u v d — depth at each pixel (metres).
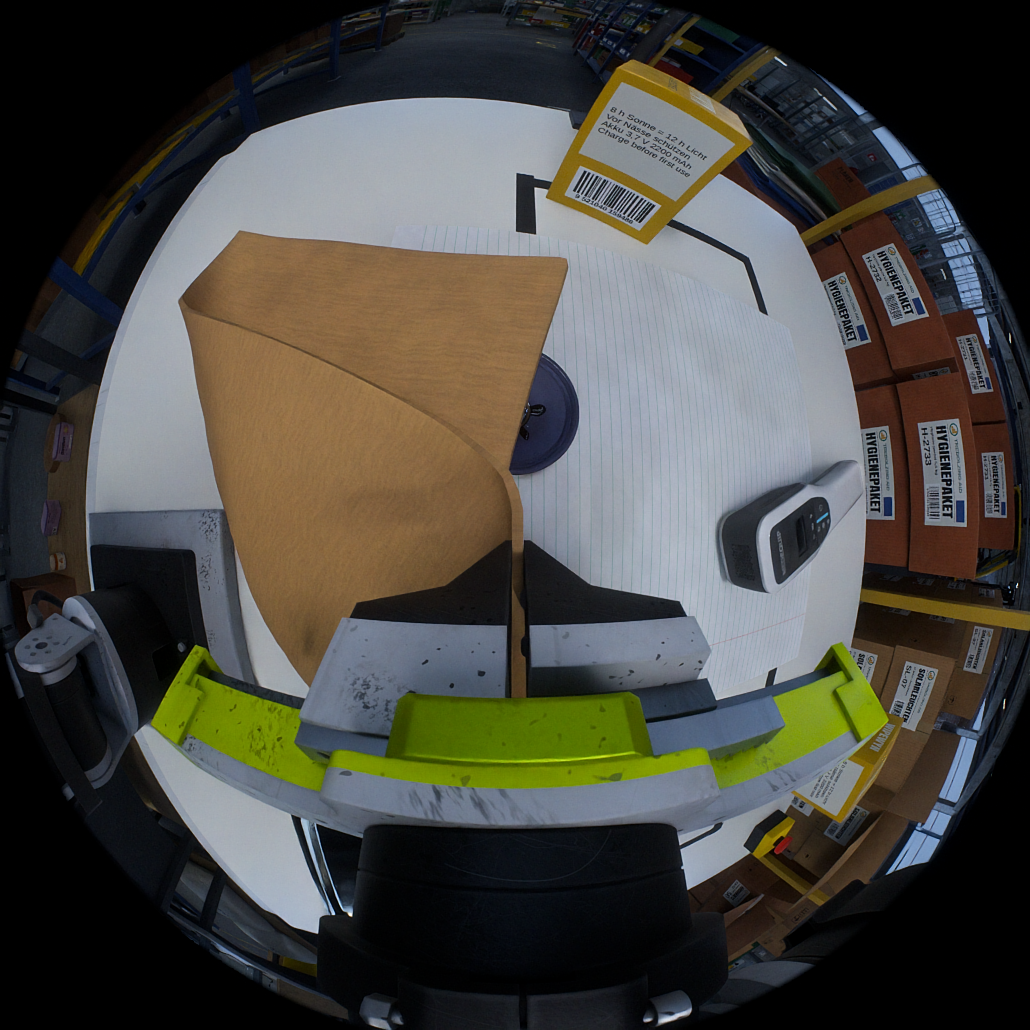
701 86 0.587
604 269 0.241
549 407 0.202
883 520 0.463
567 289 0.233
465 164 0.209
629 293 0.246
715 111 0.080
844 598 0.340
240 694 0.058
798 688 0.061
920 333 0.261
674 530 0.257
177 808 0.140
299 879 0.176
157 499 0.163
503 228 0.220
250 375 0.121
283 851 0.177
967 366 0.270
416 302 0.193
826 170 0.434
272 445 0.134
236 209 0.154
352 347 0.192
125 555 0.128
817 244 0.643
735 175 0.593
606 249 0.242
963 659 0.304
